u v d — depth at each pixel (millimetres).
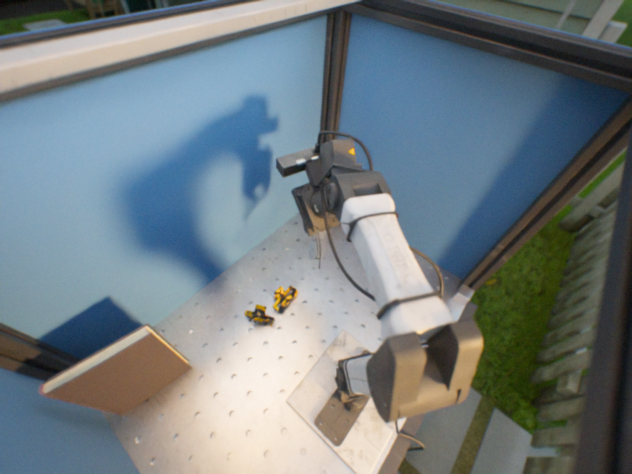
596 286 1329
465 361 266
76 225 440
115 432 576
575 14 1387
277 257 871
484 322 1565
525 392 1301
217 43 422
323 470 567
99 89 372
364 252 345
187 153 525
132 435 575
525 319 1566
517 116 528
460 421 1255
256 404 622
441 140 648
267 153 699
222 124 551
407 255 316
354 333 735
